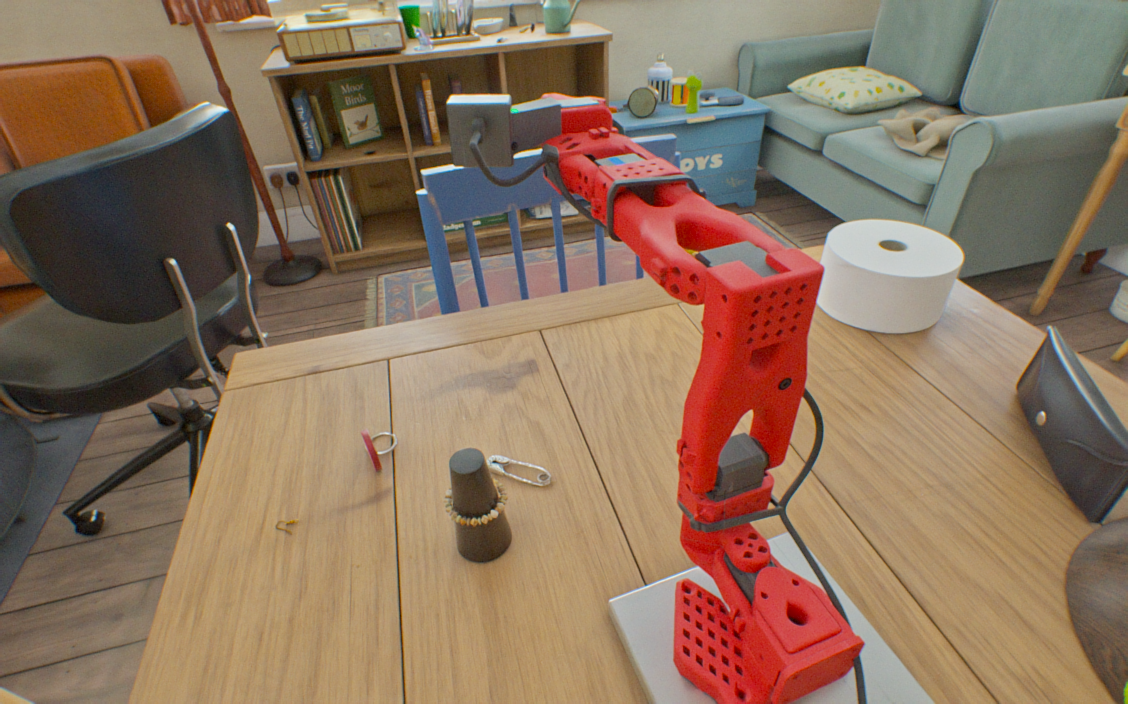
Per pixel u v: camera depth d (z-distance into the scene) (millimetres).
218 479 539
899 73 2503
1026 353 626
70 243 889
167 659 408
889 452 526
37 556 1379
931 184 1832
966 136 1668
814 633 311
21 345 1155
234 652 410
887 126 2068
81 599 1284
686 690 359
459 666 395
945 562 438
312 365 671
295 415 604
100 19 2064
